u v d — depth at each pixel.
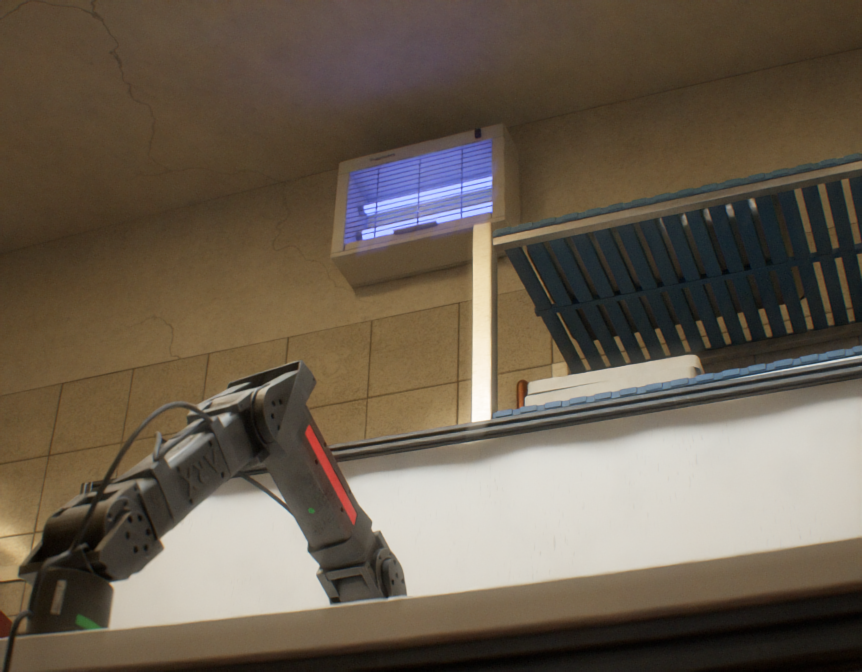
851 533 1.655
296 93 3.171
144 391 3.224
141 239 3.517
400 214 3.198
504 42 3.016
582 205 3.030
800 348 2.630
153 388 3.218
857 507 1.670
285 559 1.935
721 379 2.084
